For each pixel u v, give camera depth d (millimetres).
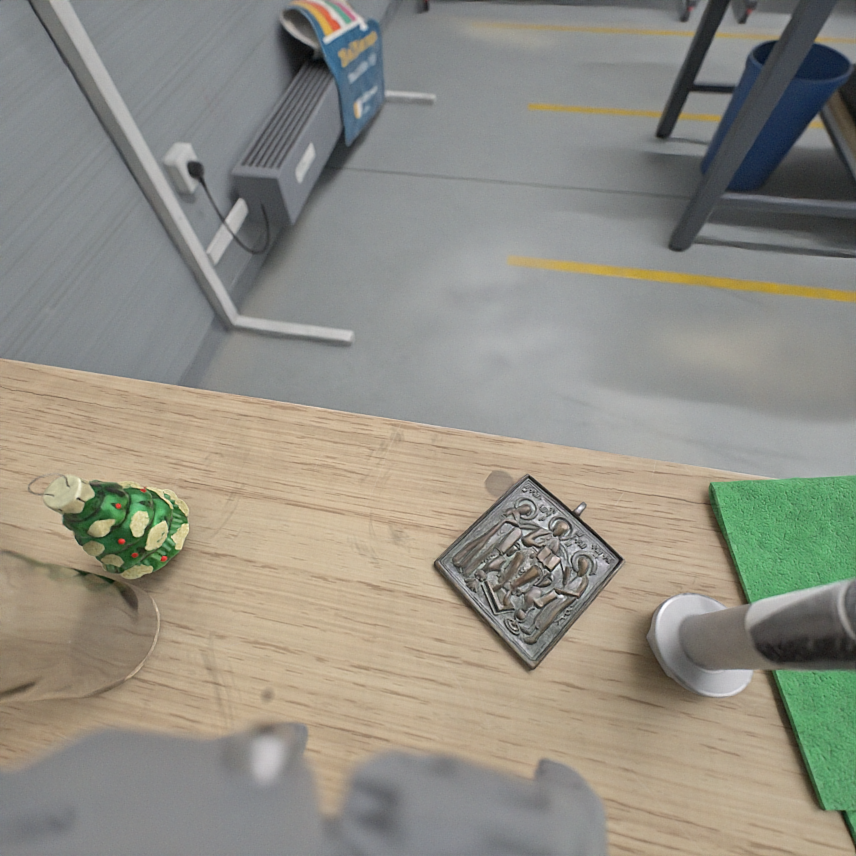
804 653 103
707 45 1645
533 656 164
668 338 1383
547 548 182
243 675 166
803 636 102
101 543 154
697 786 146
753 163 1633
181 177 1112
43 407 229
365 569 183
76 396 232
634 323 1417
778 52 1086
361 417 220
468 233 1658
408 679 163
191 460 211
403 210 1738
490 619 170
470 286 1521
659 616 156
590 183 1787
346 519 194
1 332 782
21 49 746
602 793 146
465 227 1676
